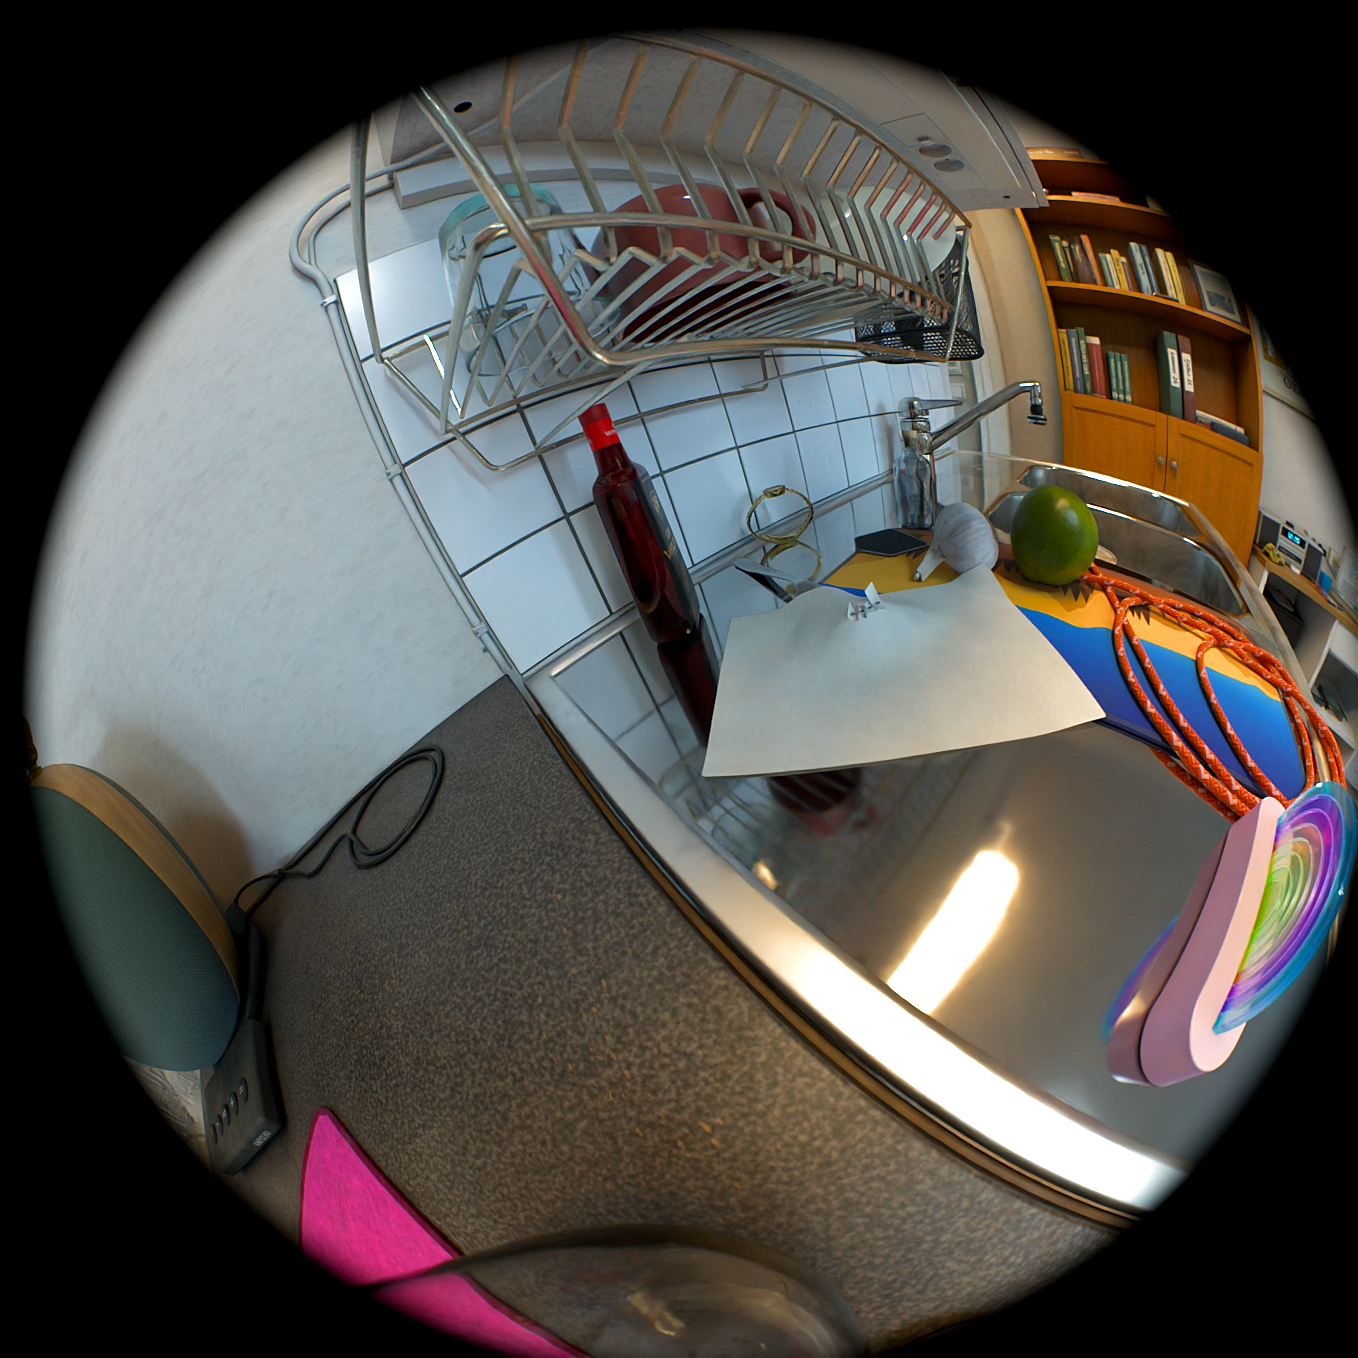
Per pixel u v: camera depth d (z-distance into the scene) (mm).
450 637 263
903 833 128
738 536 392
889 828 131
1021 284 456
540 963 110
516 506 250
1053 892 86
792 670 217
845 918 112
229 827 153
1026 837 105
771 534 403
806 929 111
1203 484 301
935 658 185
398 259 84
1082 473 403
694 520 352
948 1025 72
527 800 176
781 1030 78
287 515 141
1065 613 174
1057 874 89
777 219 61
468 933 124
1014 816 113
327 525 167
